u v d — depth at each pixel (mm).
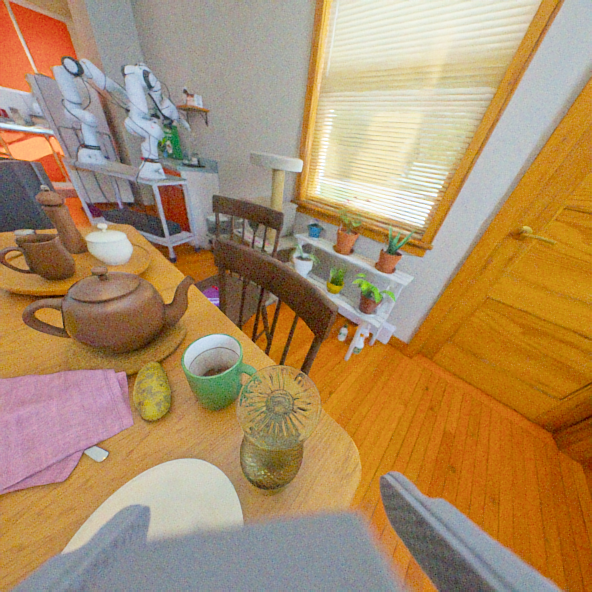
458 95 916
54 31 3075
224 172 2251
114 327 312
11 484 221
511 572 51
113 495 220
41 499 222
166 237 1948
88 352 359
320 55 1212
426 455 987
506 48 798
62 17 3077
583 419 1058
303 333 1548
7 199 953
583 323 943
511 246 1011
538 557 761
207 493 235
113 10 2250
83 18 2270
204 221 2482
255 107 1659
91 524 202
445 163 1024
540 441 1130
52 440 251
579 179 816
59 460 243
